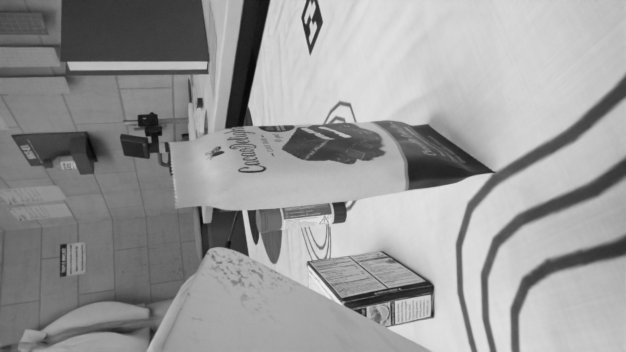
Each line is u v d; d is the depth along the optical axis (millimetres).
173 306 82
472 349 302
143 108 2018
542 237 237
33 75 1696
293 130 278
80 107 1923
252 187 227
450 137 306
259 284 83
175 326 59
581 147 211
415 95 343
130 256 3026
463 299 307
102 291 2896
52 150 2164
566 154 219
